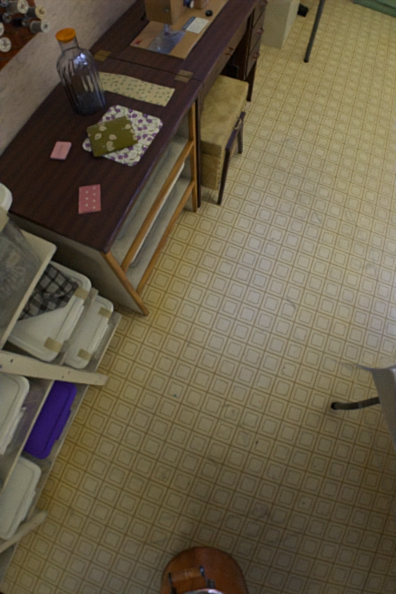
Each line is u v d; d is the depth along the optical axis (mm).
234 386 1344
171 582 793
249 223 1643
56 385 1000
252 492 1177
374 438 1266
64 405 976
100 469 1188
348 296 1514
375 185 1764
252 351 1404
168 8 910
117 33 1058
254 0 1166
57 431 941
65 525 1087
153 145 869
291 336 1434
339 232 1642
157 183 1110
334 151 1842
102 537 1079
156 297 1482
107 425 1259
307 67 2118
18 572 992
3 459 787
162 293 1490
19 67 802
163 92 946
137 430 1259
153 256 1272
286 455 1238
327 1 2487
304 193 1723
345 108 1982
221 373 1364
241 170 1763
